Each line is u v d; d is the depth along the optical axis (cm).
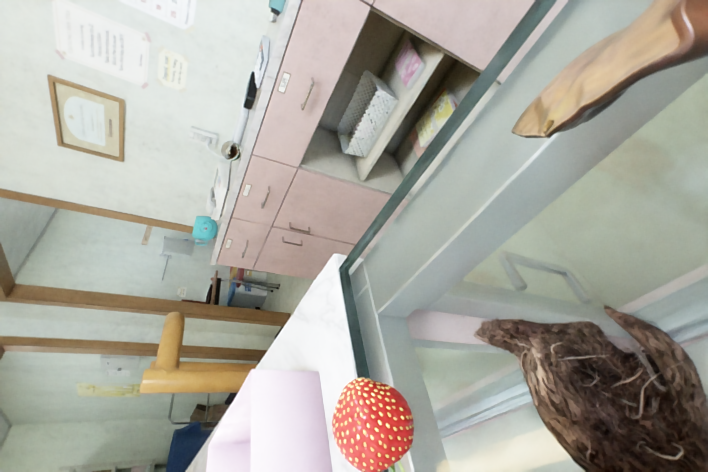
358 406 12.9
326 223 159.9
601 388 8.1
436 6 97.4
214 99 148.2
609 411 7.8
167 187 179.5
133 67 133.8
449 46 106.5
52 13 117.8
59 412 394.2
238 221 150.3
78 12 118.5
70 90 136.8
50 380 329.1
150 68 135.1
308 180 138.8
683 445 6.9
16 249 325.9
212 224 161.6
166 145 161.2
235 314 293.2
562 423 8.2
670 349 7.4
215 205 159.7
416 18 99.0
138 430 449.6
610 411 7.8
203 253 451.5
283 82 107.1
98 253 385.9
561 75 7.3
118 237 410.0
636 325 8.1
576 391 8.1
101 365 304.1
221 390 119.7
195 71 138.4
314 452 20.4
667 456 6.9
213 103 149.4
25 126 145.1
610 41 6.4
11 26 118.8
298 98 111.9
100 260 381.7
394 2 95.1
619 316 8.5
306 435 20.9
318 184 141.2
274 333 324.7
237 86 145.4
